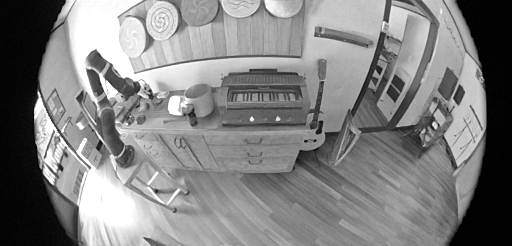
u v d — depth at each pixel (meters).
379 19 0.750
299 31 0.933
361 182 1.332
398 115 1.670
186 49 0.994
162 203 0.932
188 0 0.672
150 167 1.459
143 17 0.704
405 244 0.505
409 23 1.029
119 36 0.692
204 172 1.497
